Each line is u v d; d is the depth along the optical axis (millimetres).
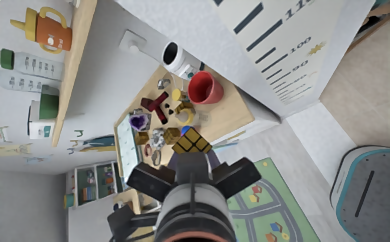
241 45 187
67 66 391
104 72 594
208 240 78
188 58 454
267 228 1091
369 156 620
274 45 211
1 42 389
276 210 1057
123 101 820
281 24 177
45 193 1458
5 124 668
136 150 811
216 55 189
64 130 883
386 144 742
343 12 199
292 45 228
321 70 392
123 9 412
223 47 180
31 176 1334
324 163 896
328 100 902
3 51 341
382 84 762
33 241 1211
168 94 665
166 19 125
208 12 132
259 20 159
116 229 130
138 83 726
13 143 824
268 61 248
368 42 803
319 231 897
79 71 550
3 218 1020
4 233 1006
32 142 882
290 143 1026
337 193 725
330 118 889
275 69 285
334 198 746
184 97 556
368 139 783
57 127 568
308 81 441
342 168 759
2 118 630
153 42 546
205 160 126
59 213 1597
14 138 786
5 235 1009
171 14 122
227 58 203
